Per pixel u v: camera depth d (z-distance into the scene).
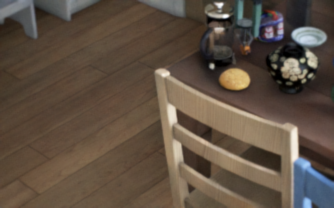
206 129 2.142
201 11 3.820
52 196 2.811
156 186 2.839
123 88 3.395
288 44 1.919
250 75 2.021
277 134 1.597
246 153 2.242
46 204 2.775
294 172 1.488
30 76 3.507
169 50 3.653
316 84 1.975
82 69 3.540
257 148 2.259
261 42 2.163
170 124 1.842
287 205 1.697
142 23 3.887
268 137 1.618
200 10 3.821
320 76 2.006
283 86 1.944
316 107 1.889
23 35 3.832
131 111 3.245
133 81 3.439
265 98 1.930
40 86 3.433
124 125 3.164
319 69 2.035
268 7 3.498
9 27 3.910
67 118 3.220
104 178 2.888
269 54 1.953
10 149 3.055
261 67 2.054
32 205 2.773
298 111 1.878
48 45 3.737
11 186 2.866
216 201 2.074
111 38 3.771
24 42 3.772
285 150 1.599
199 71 2.046
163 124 1.856
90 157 2.995
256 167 1.702
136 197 2.794
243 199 1.806
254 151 2.248
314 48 2.127
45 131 3.149
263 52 2.117
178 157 1.917
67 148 3.050
